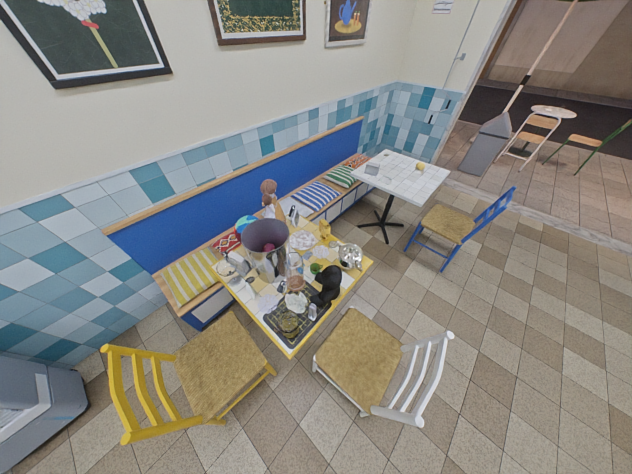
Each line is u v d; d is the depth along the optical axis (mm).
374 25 1917
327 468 1128
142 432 642
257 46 1272
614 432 1232
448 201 2794
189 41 1029
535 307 1773
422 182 1776
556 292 1873
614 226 2487
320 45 1599
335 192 2146
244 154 1597
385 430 1235
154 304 1688
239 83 1305
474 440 1208
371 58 2126
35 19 698
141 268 1449
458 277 1974
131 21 854
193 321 1453
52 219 990
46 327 1200
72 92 843
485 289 1888
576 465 1139
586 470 1126
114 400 673
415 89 2647
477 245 2255
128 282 1431
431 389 702
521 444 1197
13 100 752
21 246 958
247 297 1035
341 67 1881
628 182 3180
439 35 2230
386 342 1163
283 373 1430
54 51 757
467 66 2217
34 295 1085
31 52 719
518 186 3065
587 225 2494
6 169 818
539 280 1958
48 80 774
